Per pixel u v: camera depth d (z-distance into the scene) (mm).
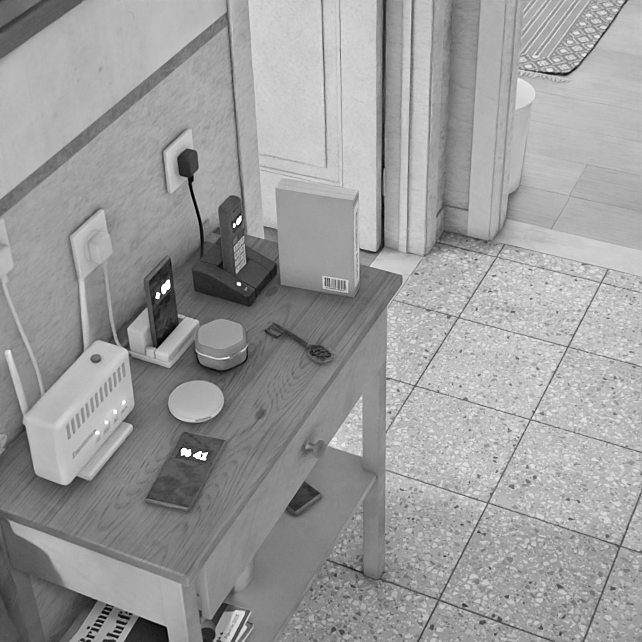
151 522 1810
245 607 2269
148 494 1838
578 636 2593
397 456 3002
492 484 2925
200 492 1845
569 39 4619
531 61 4498
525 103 3662
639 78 4396
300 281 2217
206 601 1844
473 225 3661
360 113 3368
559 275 3536
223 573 1864
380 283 2233
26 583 2013
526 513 2853
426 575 2723
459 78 3408
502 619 2630
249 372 2056
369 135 3398
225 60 2256
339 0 3196
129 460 1907
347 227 2113
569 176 3927
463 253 3629
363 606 2663
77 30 1833
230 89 2300
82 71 1869
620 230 3697
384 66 3489
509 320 3387
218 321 2077
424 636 2601
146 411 1990
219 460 1902
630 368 3226
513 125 3559
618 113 4216
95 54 1888
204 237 2347
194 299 2210
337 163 3506
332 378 2054
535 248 3636
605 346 3294
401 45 3249
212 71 2223
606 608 2646
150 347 2064
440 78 3330
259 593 2292
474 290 3493
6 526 1899
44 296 1928
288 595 2287
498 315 3405
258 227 2542
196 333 2057
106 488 1864
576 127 4154
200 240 2344
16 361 1906
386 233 3632
